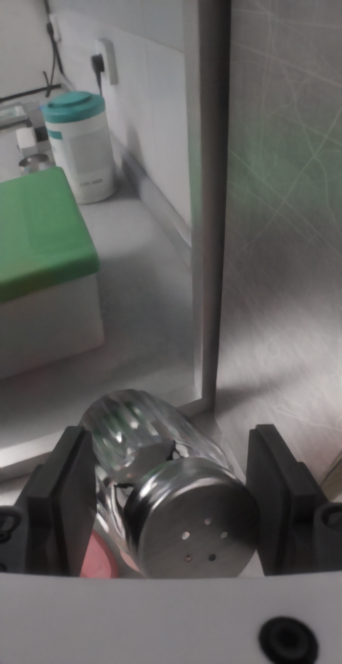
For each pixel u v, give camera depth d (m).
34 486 0.081
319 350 0.154
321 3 0.089
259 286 0.189
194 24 0.136
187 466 0.100
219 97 0.159
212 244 0.223
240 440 0.309
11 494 0.333
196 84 0.154
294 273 0.154
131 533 0.092
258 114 0.137
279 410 0.214
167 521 0.089
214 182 0.192
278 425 0.222
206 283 0.245
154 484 0.097
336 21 0.087
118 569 0.287
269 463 0.092
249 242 0.184
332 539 0.065
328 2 0.087
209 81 0.152
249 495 0.096
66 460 0.093
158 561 0.089
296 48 0.104
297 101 0.113
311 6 0.093
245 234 0.185
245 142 0.154
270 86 0.123
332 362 0.147
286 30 0.105
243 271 0.202
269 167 0.144
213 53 0.144
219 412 0.346
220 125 0.169
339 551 0.062
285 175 0.136
